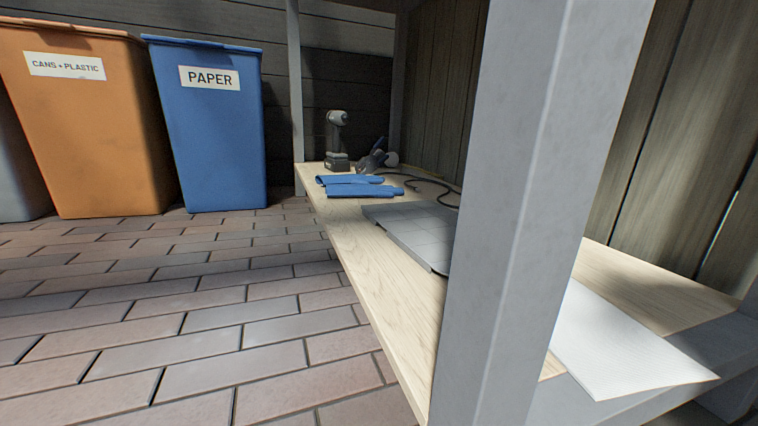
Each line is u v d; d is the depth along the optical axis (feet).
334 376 1.464
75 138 2.940
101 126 2.973
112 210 3.268
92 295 1.972
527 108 0.385
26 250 2.497
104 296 1.968
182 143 3.260
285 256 2.647
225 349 1.594
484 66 0.455
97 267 2.303
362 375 1.478
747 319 1.226
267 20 4.241
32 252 2.475
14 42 2.570
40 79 2.706
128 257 2.481
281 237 3.039
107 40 2.760
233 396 1.343
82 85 2.816
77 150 2.979
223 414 1.255
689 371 0.932
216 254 2.616
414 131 4.619
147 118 3.185
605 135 0.412
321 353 1.600
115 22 3.739
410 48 4.547
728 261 1.497
